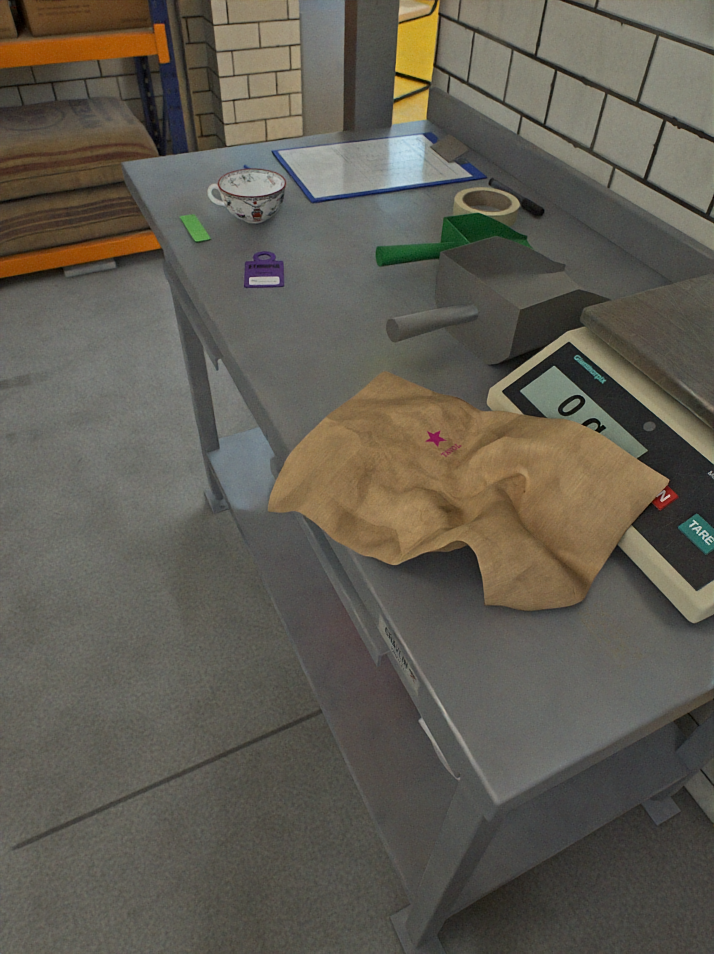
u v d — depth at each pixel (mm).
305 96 2993
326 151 1250
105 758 1331
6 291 2500
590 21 991
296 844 1235
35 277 2575
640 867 1227
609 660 539
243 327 848
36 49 2053
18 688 1426
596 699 516
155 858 1211
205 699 1422
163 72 2243
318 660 1275
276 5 2591
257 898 1173
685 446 601
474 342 815
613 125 1009
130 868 1199
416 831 1072
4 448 1925
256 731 1378
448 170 1207
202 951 1118
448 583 586
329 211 1085
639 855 1241
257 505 1541
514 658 538
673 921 1170
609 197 1019
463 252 827
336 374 787
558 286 938
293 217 1066
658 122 939
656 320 680
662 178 960
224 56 2628
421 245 915
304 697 1433
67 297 2485
